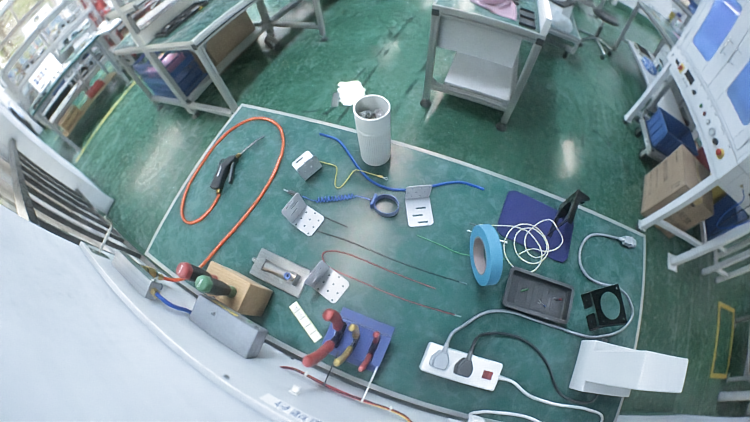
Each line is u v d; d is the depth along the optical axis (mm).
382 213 635
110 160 1821
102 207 1522
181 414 162
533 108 1774
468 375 450
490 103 1545
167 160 1737
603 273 559
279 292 586
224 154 756
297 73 2014
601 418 403
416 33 2195
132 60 2213
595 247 589
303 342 540
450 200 661
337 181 696
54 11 1077
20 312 88
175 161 1725
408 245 620
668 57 1050
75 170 1390
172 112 1971
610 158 1582
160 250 636
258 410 246
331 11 2470
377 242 626
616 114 1769
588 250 587
